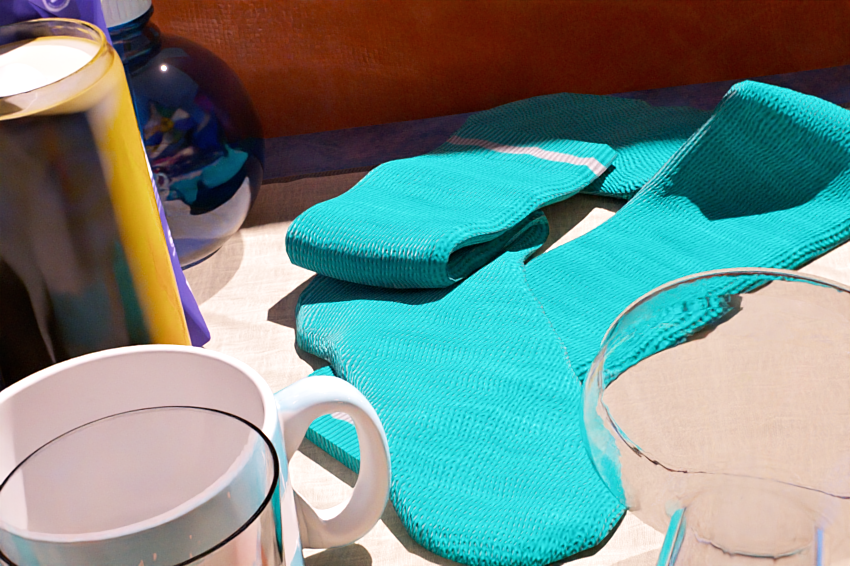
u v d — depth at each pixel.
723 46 1.041
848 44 1.040
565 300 0.795
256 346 0.816
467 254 0.811
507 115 0.932
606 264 0.813
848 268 0.799
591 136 0.901
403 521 0.700
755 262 0.797
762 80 0.943
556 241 0.849
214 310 0.842
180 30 1.033
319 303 0.817
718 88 0.943
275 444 0.641
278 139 0.965
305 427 0.665
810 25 1.040
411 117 1.030
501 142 0.892
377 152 0.939
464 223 0.805
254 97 1.039
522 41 1.014
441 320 0.780
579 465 0.706
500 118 0.931
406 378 0.752
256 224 0.898
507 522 0.686
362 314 0.794
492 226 0.813
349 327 0.790
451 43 1.013
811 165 0.828
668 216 0.835
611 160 0.871
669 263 0.806
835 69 0.942
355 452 0.733
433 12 1.006
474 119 0.935
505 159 0.878
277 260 0.870
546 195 0.837
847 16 1.037
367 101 1.029
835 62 1.043
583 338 0.771
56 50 0.715
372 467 0.683
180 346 0.687
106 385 0.695
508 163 0.873
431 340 0.770
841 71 0.939
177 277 0.801
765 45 1.042
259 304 0.842
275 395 0.668
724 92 0.939
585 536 0.677
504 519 0.688
